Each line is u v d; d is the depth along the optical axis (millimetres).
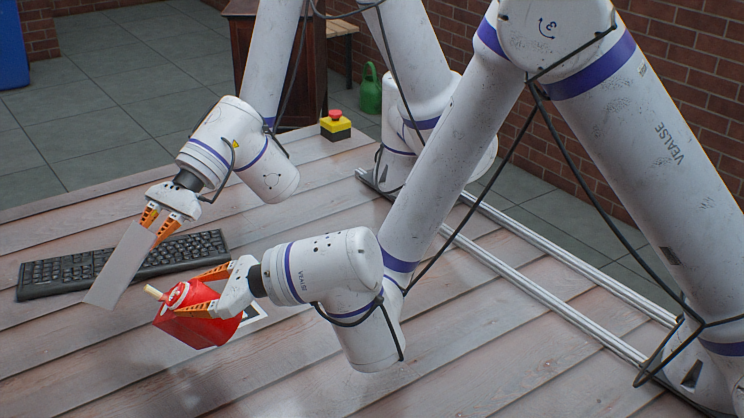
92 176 3903
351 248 1072
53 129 4419
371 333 1127
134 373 1333
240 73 3332
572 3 783
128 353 1379
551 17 795
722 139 2970
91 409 1257
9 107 4709
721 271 923
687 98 3045
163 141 4280
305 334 1428
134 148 4198
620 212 3517
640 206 913
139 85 5053
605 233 3435
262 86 1535
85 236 1729
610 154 883
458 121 1066
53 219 1794
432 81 1509
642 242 3370
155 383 1311
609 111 850
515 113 3907
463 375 1332
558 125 3680
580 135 898
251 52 1524
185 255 1632
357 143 2174
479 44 1009
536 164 3890
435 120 1544
